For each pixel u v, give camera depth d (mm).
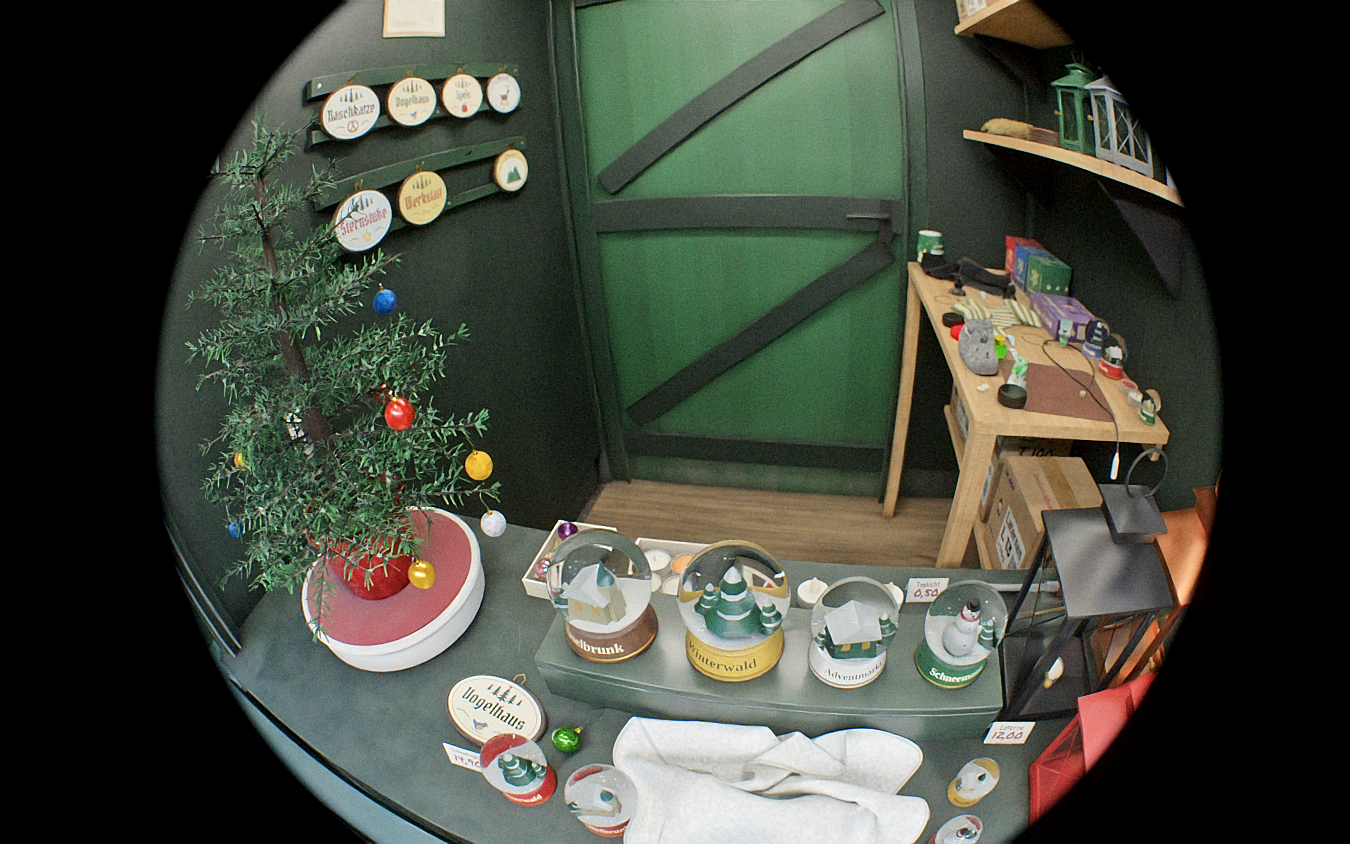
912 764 422
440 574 628
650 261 1734
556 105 1494
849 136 1393
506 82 1199
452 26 958
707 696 465
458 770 442
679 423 2012
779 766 424
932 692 429
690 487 2120
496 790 426
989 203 1354
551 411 1705
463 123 1108
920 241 1370
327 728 455
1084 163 547
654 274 1753
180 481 492
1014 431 718
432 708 512
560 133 1540
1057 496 887
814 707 440
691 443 2019
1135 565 325
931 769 412
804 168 1475
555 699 534
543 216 1549
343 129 728
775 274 1660
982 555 1080
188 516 504
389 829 371
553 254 1636
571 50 1407
